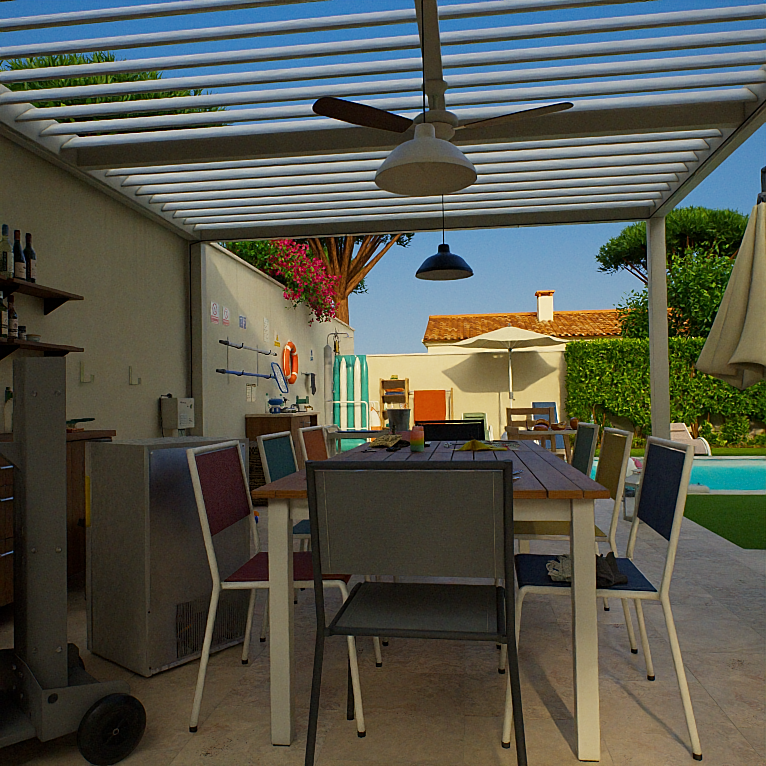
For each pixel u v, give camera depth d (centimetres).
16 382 196.5
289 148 398.2
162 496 247.6
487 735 197.9
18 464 192.1
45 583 189.3
